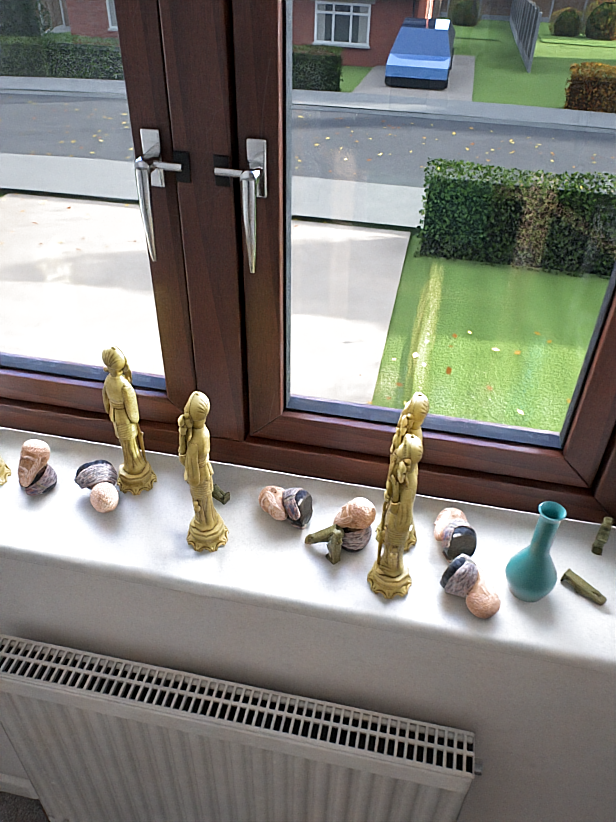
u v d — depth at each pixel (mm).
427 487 1046
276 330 942
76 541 976
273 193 823
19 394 1120
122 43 754
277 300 913
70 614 1114
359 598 913
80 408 1111
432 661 991
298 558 962
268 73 742
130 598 1050
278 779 1102
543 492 1006
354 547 956
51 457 1108
